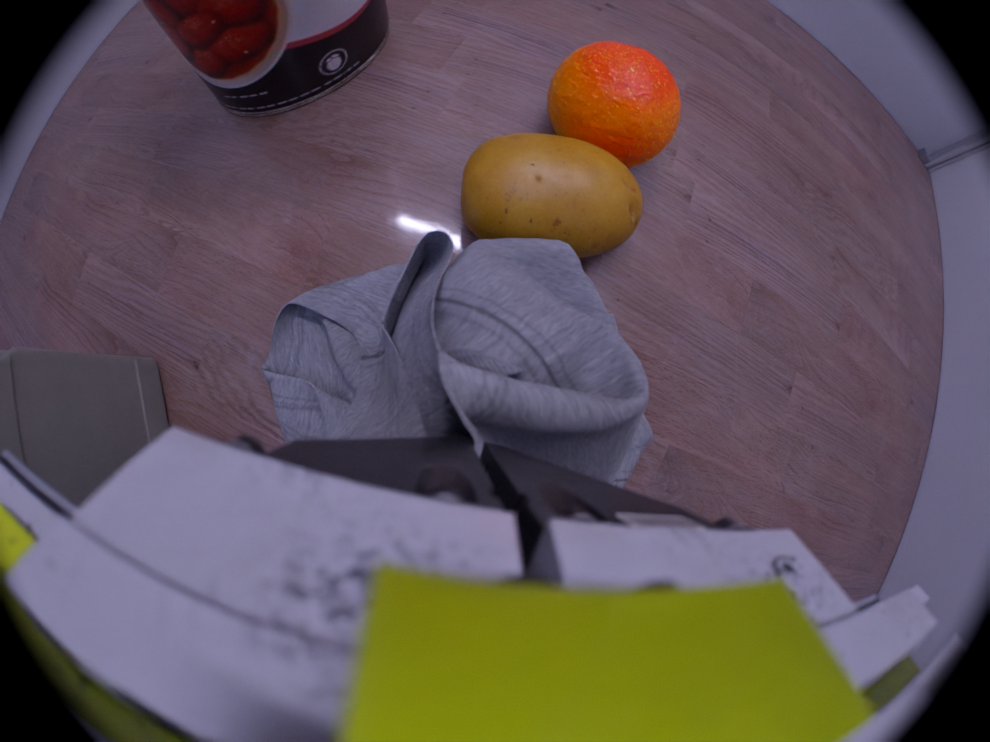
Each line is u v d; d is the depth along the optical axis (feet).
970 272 0.772
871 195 0.895
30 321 0.612
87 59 0.608
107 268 0.661
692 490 0.782
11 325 0.593
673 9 0.836
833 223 0.857
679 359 0.786
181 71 0.684
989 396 0.620
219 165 0.701
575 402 0.368
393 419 0.484
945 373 0.894
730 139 0.825
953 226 0.868
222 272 0.701
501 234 0.623
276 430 0.706
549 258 0.586
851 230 0.868
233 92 0.603
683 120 0.811
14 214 0.584
